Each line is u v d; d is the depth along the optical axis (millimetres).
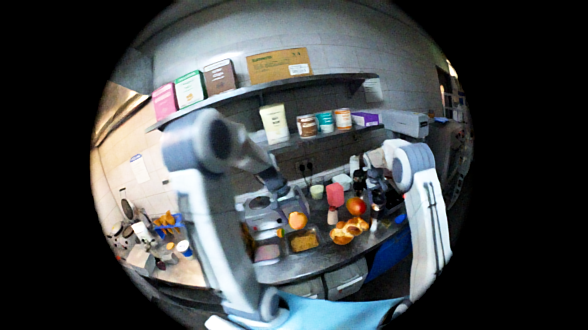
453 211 1046
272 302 208
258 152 370
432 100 1217
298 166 1148
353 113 1014
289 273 590
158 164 964
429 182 178
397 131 904
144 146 893
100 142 690
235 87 734
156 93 639
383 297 730
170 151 158
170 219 854
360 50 943
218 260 168
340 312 216
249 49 847
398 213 719
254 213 882
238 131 274
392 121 926
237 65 872
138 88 576
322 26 844
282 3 729
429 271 92
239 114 981
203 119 163
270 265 653
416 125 698
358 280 711
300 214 566
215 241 167
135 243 680
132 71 464
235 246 202
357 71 1001
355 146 1194
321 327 185
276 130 850
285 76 707
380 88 1066
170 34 643
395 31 877
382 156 352
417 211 184
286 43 869
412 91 1129
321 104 1047
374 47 940
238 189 1141
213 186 185
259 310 179
